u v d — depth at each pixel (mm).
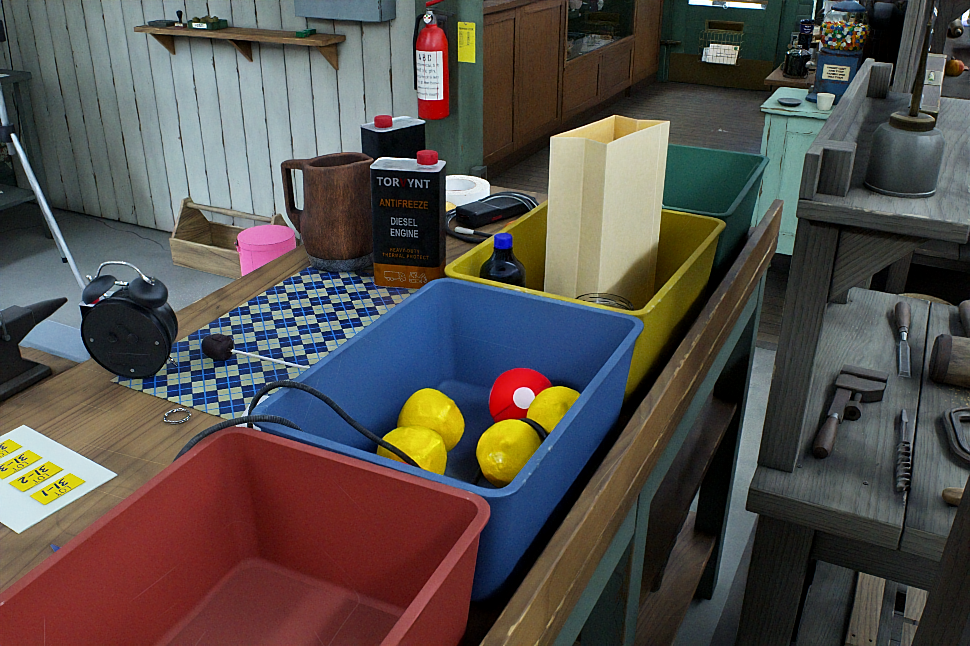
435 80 2974
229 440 792
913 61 2860
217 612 775
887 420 1211
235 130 3649
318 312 1331
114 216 4211
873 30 3579
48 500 919
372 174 1340
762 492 1074
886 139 932
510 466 889
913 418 1215
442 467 902
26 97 3756
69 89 4010
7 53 4110
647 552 1359
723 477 1839
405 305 1029
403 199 1346
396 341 1021
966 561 718
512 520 746
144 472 970
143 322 1102
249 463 798
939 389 1285
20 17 3974
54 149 4222
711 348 1235
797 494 1064
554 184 1172
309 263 1507
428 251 1374
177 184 3929
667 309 1118
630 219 1209
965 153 1104
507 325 1073
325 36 3195
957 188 972
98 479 955
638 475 973
